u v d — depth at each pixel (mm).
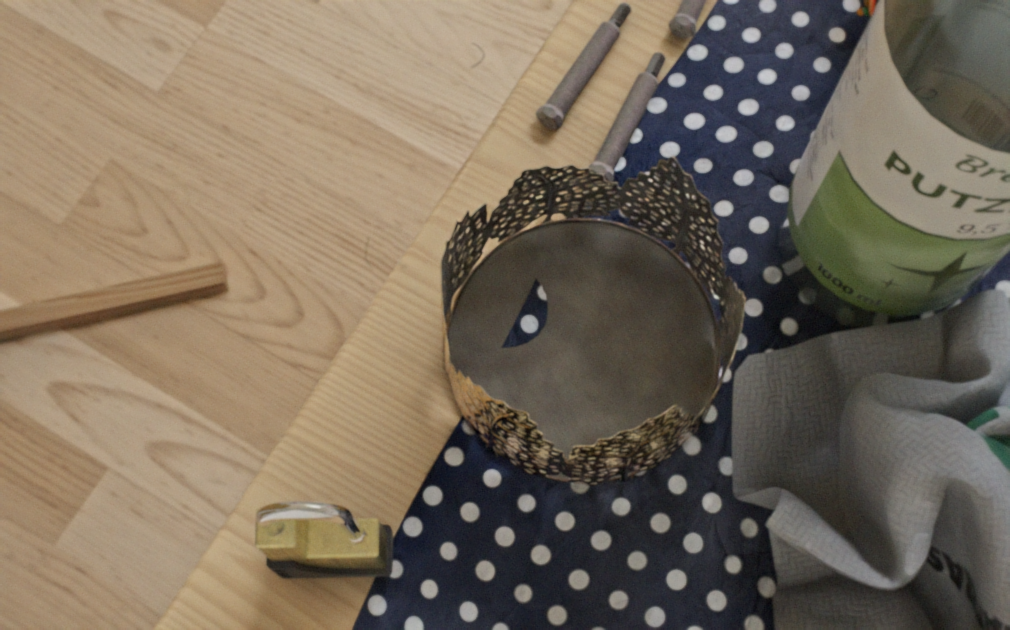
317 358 1495
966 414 494
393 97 1593
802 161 524
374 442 547
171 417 1473
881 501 459
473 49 1613
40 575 1421
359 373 555
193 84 1597
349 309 1512
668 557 533
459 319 561
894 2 456
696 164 584
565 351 557
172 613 525
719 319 555
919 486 450
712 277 546
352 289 1520
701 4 598
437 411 551
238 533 535
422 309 564
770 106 593
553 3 1632
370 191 1556
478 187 581
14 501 1444
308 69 1603
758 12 607
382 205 1551
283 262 1529
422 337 560
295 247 1535
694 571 531
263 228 1541
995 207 427
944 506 467
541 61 600
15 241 1535
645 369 555
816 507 528
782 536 464
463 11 1628
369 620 524
